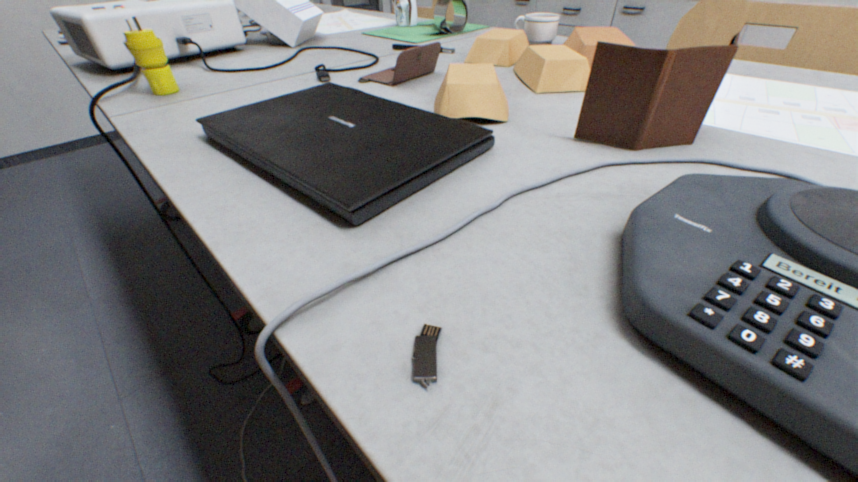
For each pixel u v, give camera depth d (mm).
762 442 173
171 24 756
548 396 193
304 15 897
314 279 265
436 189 361
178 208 345
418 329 229
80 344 1111
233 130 427
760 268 223
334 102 499
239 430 901
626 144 421
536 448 173
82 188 1861
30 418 935
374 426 183
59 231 1572
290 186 371
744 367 175
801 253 226
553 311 238
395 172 339
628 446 173
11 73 1922
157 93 619
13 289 1301
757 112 507
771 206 255
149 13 723
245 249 294
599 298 246
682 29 950
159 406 953
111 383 1007
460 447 174
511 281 260
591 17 2036
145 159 427
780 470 164
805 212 243
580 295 248
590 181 368
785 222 239
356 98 511
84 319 1187
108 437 894
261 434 893
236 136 412
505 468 167
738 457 168
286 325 233
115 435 898
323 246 295
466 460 170
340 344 221
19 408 956
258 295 254
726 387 186
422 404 191
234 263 281
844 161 391
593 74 397
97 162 2093
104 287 1300
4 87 1927
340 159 362
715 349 183
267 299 251
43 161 2117
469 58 753
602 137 430
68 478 825
